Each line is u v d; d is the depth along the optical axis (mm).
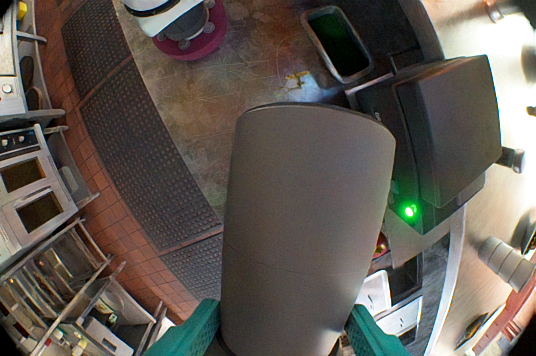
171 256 1617
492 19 152
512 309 1014
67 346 806
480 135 137
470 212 263
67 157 1214
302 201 66
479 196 254
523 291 897
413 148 175
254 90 415
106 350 864
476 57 115
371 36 378
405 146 182
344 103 425
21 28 746
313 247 66
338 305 69
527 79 179
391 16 358
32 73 922
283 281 67
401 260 331
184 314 1868
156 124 1297
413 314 685
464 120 133
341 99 422
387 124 199
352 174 66
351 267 68
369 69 345
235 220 82
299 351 67
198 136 440
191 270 1655
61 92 1167
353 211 66
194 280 1699
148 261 1639
